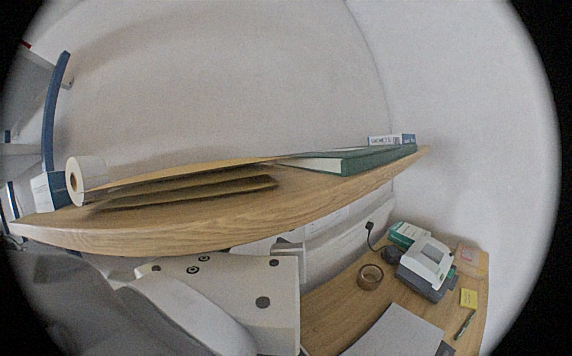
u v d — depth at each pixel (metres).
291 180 0.132
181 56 0.216
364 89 0.467
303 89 0.348
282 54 0.316
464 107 0.165
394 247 0.376
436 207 0.350
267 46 0.298
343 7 0.447
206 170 0.089
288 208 0.078
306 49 0.346
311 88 0.358
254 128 0.304
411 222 0.487
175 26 0.186
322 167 0.151
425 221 0.402
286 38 0.317
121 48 0.123
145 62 0.176
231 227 0.066
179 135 0.242
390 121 0.576
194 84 0.242
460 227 0.198
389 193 0.564
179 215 0.067
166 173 0.082
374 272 0.328
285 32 0.314
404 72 0.398
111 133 0.163
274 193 0.097
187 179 0.097
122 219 0.051
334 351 0.105
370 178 0.111
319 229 0.395
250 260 0.069
